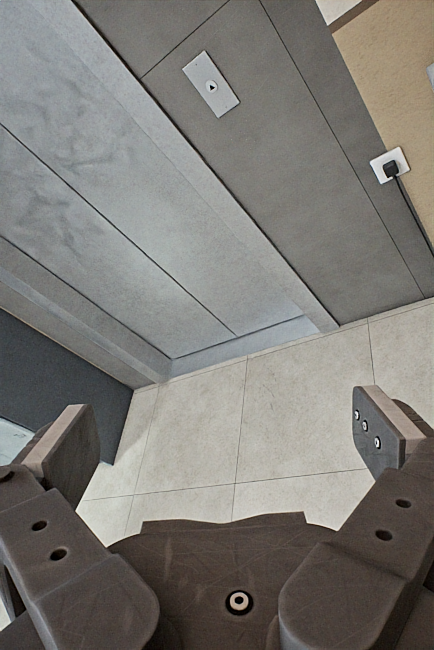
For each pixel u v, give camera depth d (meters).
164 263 1.826
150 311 2.108
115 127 1.360
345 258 1.517
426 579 0.077
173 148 1.244
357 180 1.268
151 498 1.953
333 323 1.797
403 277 1.557
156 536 0.076
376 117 1.117
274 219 1.419
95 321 2.078
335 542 0.064
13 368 1.977
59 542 0.068
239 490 1.679
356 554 0.061
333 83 1.064
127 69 1.085
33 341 2.099
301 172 1.270
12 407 1.920
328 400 1.653
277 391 1.838
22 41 1.189
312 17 0.960
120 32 1.031
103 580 0.057
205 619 0.060
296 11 0.955
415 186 1.261
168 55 1.058
